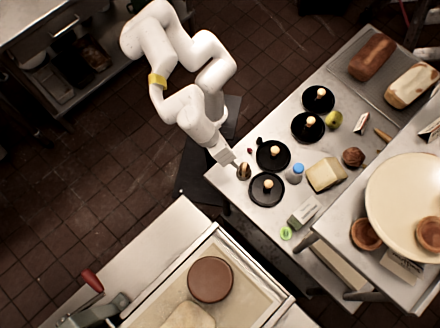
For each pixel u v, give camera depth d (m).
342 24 2.738
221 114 1.595
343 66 1.553
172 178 2.332
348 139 1.439
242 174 1.362
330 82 1.527
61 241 2.202
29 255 2.173
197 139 1.080
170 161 2.372
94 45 2.378
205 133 1.064
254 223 1.332
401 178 0.798
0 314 2.064
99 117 2.481
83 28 2.429
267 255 1.935
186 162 2.354
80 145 2.411
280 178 1.358
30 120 2.475
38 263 2.157
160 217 1.336
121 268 1.276
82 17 1.819
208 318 1.116
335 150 1.424
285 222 1.329
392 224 0.764
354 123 1.463
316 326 1.212
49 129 2.452
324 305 2.076
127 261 1.284
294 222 1.257
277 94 2.539
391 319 2.050
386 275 0.825
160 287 1.168
